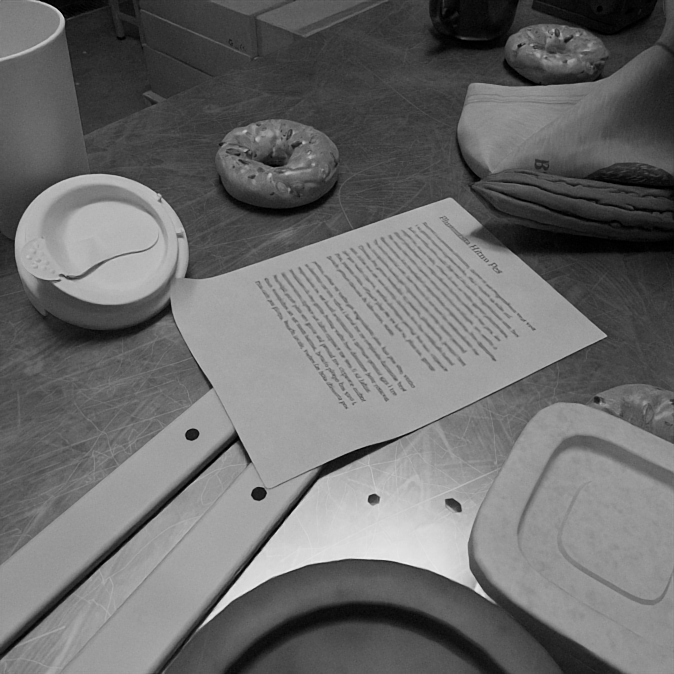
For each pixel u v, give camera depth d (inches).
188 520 10.74
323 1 67.78
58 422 12.07
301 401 12.05
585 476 8.37
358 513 10.87
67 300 12.85
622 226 15.26
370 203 16.99
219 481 11.25
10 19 14.37
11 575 9.76
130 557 10.30
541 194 14.68
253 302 14.28
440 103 20.84
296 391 12.25
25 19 14.33
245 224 16.29
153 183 17.49
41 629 9.53
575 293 14.69
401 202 17.04
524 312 14.18
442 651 6.05
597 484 8.23
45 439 11.80
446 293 14.57
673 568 7.51
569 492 8.21
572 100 17.31
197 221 16.35
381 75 22.17
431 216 16.56
